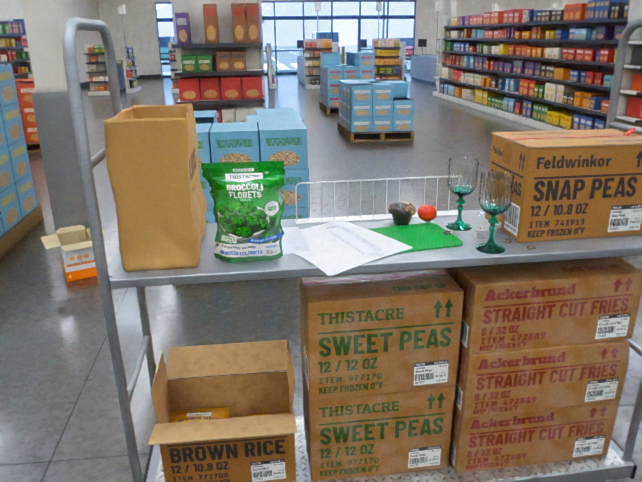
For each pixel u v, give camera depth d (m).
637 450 2.122
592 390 1.645
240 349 1.838
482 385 1.584
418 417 1.639
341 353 1.522
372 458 1.673
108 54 1.466
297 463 1.751
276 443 1.621
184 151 1.263
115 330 1.347
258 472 1.648
